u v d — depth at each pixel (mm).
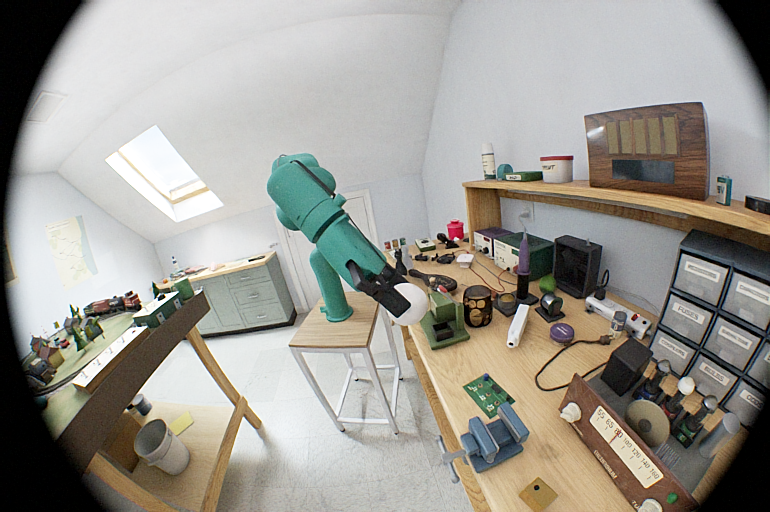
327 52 952
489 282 744
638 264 406
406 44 1019
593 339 374
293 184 318
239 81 898
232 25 567
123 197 1036
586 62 383
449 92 1220
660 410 100
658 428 93
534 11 441
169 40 422
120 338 363
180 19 360
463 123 1186
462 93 1089
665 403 125
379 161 1900
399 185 2182
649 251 367
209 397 1097
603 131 319
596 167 365
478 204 1004
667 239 310
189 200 1610
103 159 683
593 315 443
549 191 497
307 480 656
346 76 1127
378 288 299
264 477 630
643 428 113
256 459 723
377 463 760
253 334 1931
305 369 793
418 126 1646
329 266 827
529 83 631
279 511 473
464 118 1158
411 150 1875
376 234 2239
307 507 519
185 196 1564
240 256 1998
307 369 805
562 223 688
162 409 654
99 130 526
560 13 363
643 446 92
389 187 2166
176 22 360
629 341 225
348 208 2143
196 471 405
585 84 423
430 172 1939
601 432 160
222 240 1913
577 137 527
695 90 137
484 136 1031
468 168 1282
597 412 177
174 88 709
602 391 221
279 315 1923
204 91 836
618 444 127
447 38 1005
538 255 657
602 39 297
